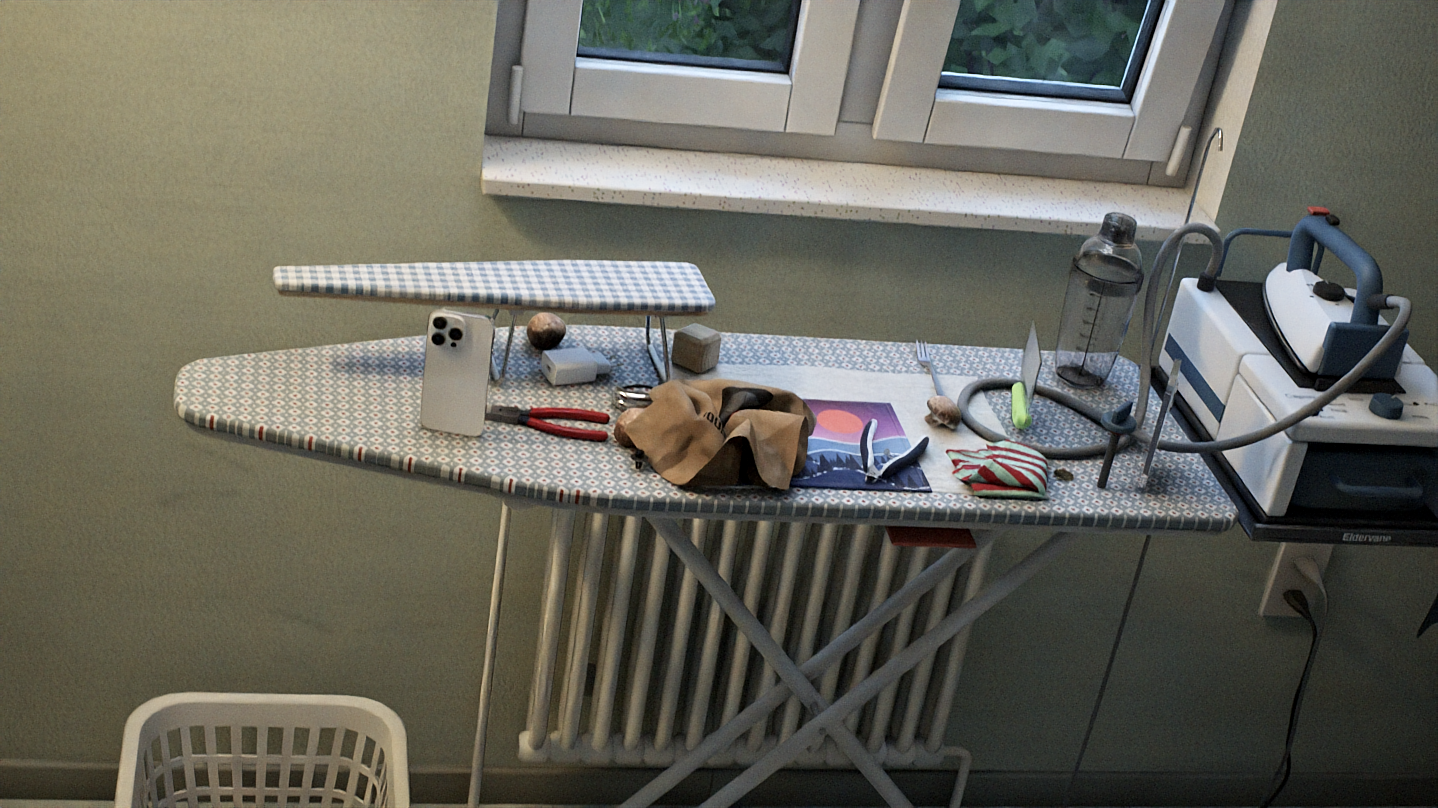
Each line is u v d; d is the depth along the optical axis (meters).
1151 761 3.253
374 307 2.627
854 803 3.178
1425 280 2.873
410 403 2.266
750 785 2.573
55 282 2.538
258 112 2.470
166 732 2.774
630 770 3.076
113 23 2.386
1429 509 2.411
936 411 2.372
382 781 2.800
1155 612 3.098
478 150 2.542
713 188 2.607
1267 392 2.347
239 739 2.814
